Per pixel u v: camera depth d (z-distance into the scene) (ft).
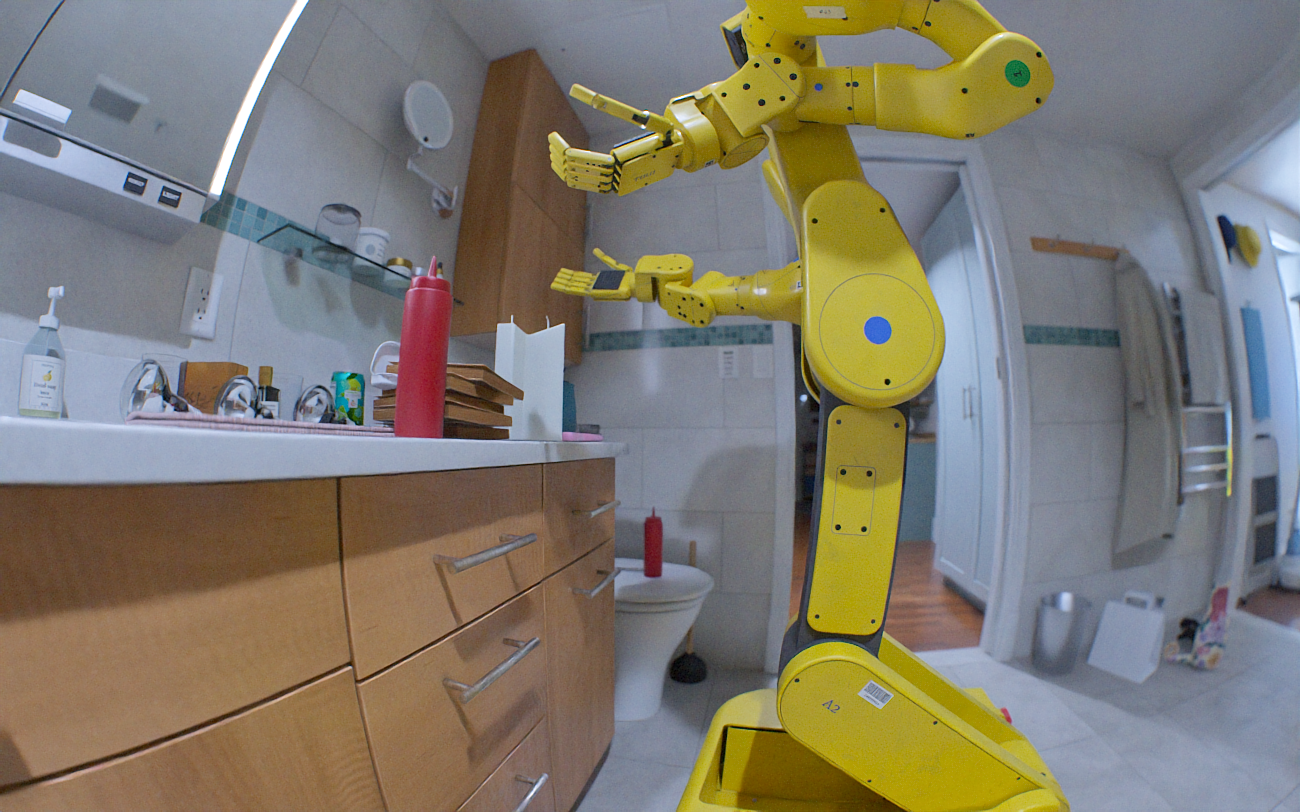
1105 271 3.731
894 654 1.692
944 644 4.671
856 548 1.489
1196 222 2.886
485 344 4.394
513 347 2.329
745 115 1.449
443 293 1.473
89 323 1.093
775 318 2.434
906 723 1.225
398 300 3.354
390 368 1.877
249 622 0.708
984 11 0.820
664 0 3.444
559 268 4.985
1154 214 3.355
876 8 1.001
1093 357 3.797
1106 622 3.044
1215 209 2.765
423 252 3.614
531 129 4.179
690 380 5.299
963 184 4.743
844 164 1.576
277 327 2.267
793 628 1.809
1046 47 2.655
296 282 2.381
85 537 0.383
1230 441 2.605
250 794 0.558
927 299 1.298
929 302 1.295
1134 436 3.287
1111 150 3.588
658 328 5.456
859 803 1.724
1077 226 3.875
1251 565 2.141
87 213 0.939
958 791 1.085
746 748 2.019
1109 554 3.527
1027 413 4.052
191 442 0.575
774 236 5.082
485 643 1.615
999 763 1.041
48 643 0.257
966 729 1.163
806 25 1.214
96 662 0.342
